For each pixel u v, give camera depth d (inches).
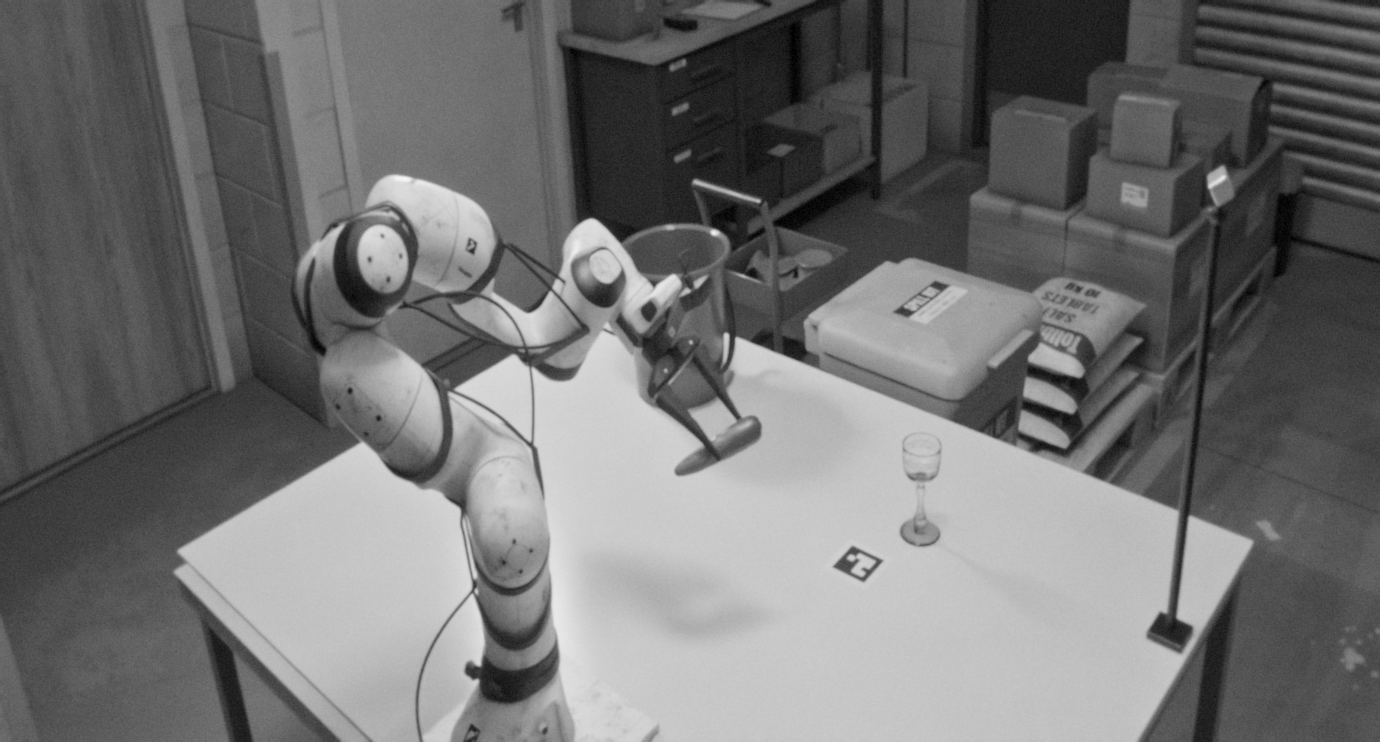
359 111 164.15
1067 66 226.46
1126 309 140.60
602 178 189.48
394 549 87.48
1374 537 129.53
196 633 131.40
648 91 173.28
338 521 91.11
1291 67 188.70
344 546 88.28
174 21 162.13
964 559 81.48
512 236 189.97
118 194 163.93
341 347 57.48
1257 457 144.46
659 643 76.52
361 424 57.99
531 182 190.75
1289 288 181.60
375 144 167.18
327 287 56.89
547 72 184.60
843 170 217.30
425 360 181.66
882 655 74.08
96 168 160.78
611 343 112.95
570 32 185.08
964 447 93.19
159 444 167.43
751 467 93.03
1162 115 144.76
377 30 163.73
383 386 57.71
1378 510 133.51
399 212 58.77
